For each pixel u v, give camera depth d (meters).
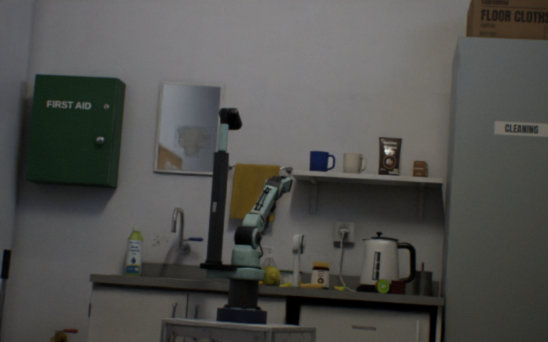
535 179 4.242
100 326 4.255
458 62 4.322
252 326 3.603
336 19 4.903
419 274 4.594
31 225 4.940
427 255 4.740
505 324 4.190
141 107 4.950
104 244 4.895
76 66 5.005
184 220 4.870
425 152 4.792
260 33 4.932
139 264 4.762
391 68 4.851
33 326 4.885
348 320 4.175
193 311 4.224
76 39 5.020
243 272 3.801
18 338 4.886
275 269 4.270
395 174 4.682
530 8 4.432
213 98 4.906
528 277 4.202
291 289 4.172
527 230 4.223
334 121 4.851
